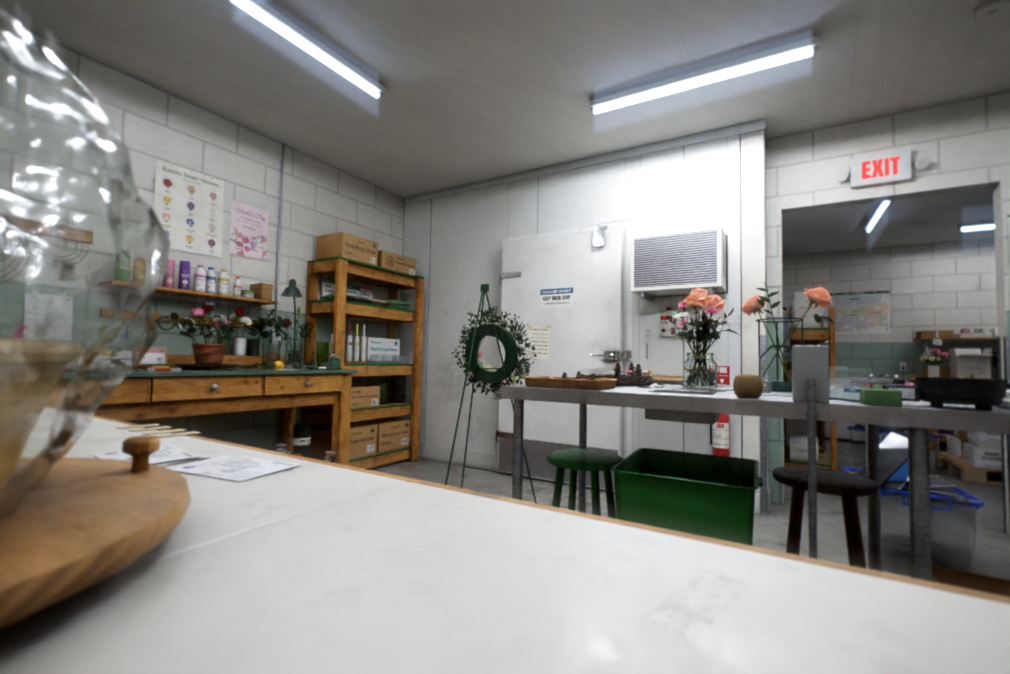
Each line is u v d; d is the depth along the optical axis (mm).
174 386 2383
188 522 313
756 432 3103
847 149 3201
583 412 2230
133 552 215
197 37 2472
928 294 6207
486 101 3028
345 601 216
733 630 199
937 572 1305
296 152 3801
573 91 2896
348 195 4258
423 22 2328
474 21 2314
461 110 3144
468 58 2599
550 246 3863
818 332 4078
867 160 3103
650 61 2593
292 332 3757
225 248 3307
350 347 3932
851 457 5060
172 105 3025
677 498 1418
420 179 4370
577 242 3739
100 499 266
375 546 279
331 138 3585
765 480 3059
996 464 3959
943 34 2338
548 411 3791
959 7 2161
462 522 323
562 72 2708
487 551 275
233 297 3155
